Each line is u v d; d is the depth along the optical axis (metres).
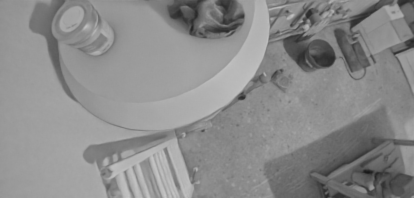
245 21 0.291
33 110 0.256
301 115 1.551
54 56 0.348
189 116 0.300
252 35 0.295
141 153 0.500
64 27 0.208
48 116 0.288
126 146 0.580
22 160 0.205
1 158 0.172
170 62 0.276
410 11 1.370
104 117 0.304
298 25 1.281
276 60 1.648
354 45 1.612
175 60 0.277
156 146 0.661
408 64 1.546
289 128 1.531
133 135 0.671
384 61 1.656
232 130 1.531
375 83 1.608
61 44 0.287
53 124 0.295
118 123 0.304
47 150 0.261
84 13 0.211
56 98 0.324
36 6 0.309
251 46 0.299
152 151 0.597
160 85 0.270
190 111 0.294
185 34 0.284
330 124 1.533
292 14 1.043
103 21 0.246
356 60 1.515
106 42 0.264
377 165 1.211
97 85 0.271
